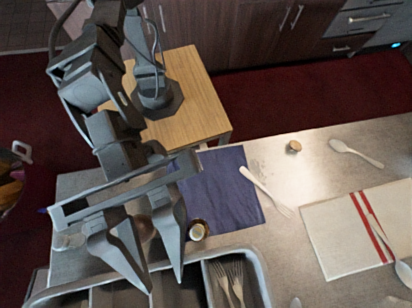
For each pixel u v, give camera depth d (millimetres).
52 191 1283
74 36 1242
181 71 848
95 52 199
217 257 532
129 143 207
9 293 1219
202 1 1200
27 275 1254
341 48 1853
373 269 541
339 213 588
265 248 549
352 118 1774
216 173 621
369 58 2052
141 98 719
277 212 586
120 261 181
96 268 517
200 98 801
